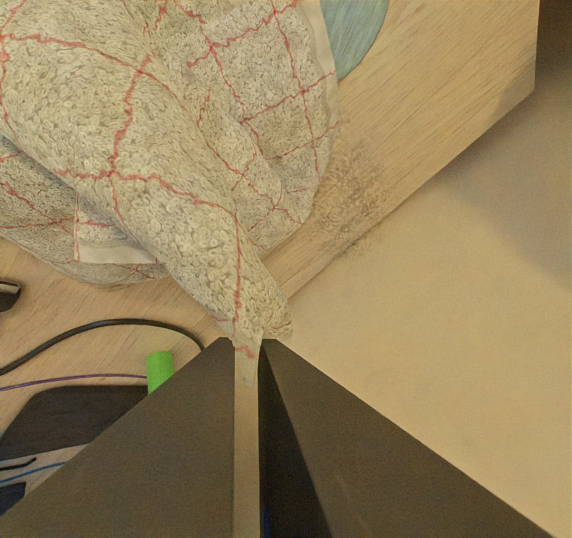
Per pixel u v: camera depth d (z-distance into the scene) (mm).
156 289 276
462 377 307
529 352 278
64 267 185
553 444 252
